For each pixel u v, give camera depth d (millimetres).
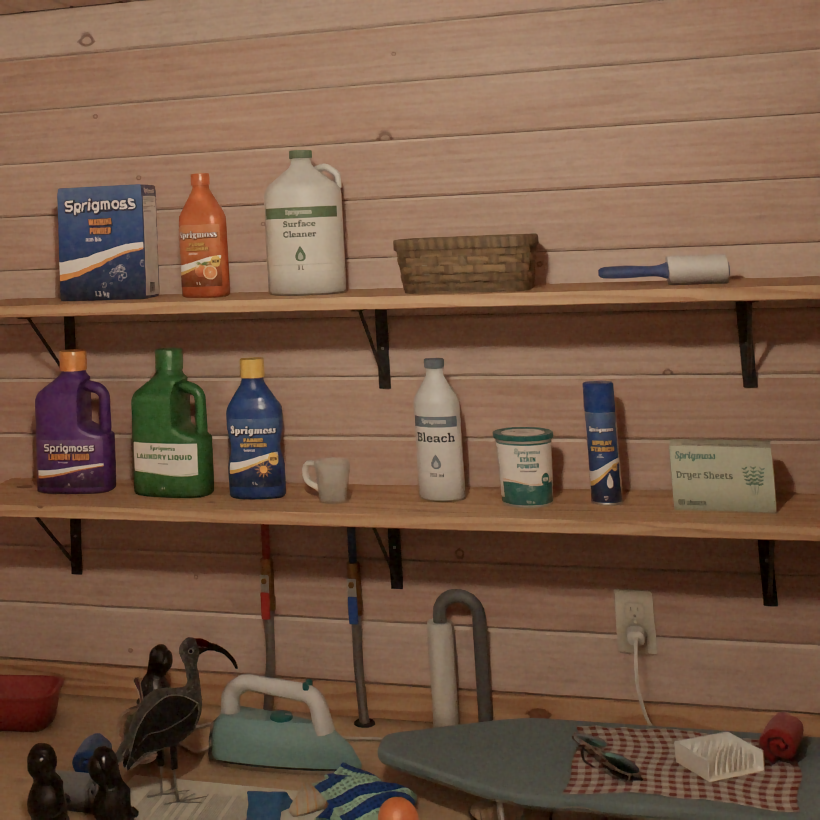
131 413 2751
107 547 2739
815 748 2085
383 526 2302
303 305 2390
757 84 2422
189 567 2676
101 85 2852
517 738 2178
